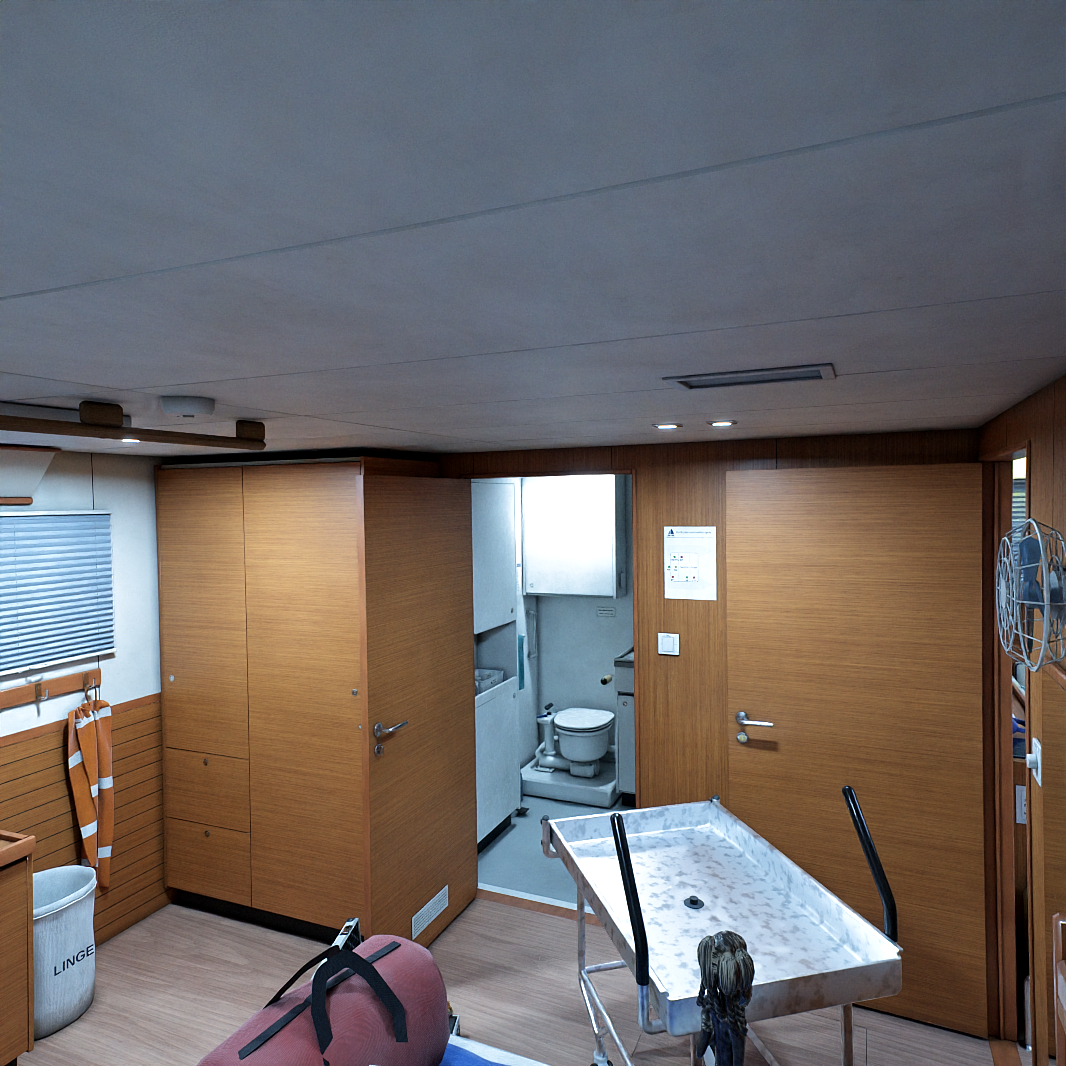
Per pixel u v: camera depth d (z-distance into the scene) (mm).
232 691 3322
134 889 3394
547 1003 2808
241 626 3288
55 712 3063
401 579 2964
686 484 3071
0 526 2857
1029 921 1844
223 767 3358
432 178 535
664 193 567
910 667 2660
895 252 718
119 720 3316
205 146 486
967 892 2620
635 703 3185
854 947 1931
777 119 462
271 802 3253
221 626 3334
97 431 1605
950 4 362
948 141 498
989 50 399
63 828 3100
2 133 472
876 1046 2591
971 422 2438
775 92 432
